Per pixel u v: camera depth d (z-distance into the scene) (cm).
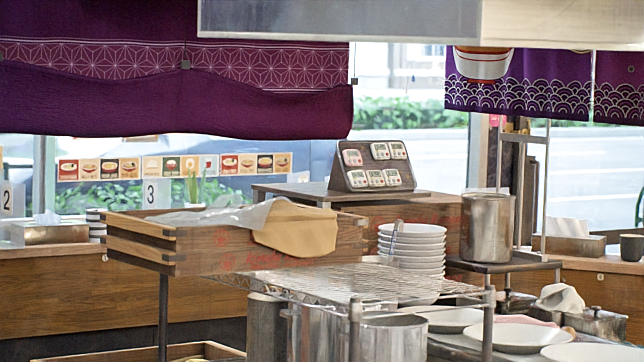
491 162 713.8
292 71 486.6
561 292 449.3
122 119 447.2
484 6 262.0
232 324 579.6
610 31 280.9
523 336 394.7
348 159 455.3
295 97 480.9
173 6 459.3
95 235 539.2
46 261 527.4
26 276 523.5
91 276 538.4
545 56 450.1
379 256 426.2
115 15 448.5
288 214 383.7
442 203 469.7
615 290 530.3
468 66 477.3
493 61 469.9
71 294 534.4
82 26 444.2
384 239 430.8
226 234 374.6
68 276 533.0
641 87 419.6
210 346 463.5
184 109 463.5
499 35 264.7
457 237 474.9
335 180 459.0
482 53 472.8
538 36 270.3
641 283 526.6
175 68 464.3
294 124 484.9
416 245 425.3
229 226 374.9
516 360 371.7
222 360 425.1
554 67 445.9
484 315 362.9
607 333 431.9
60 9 438.5
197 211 410.4
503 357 375.0
